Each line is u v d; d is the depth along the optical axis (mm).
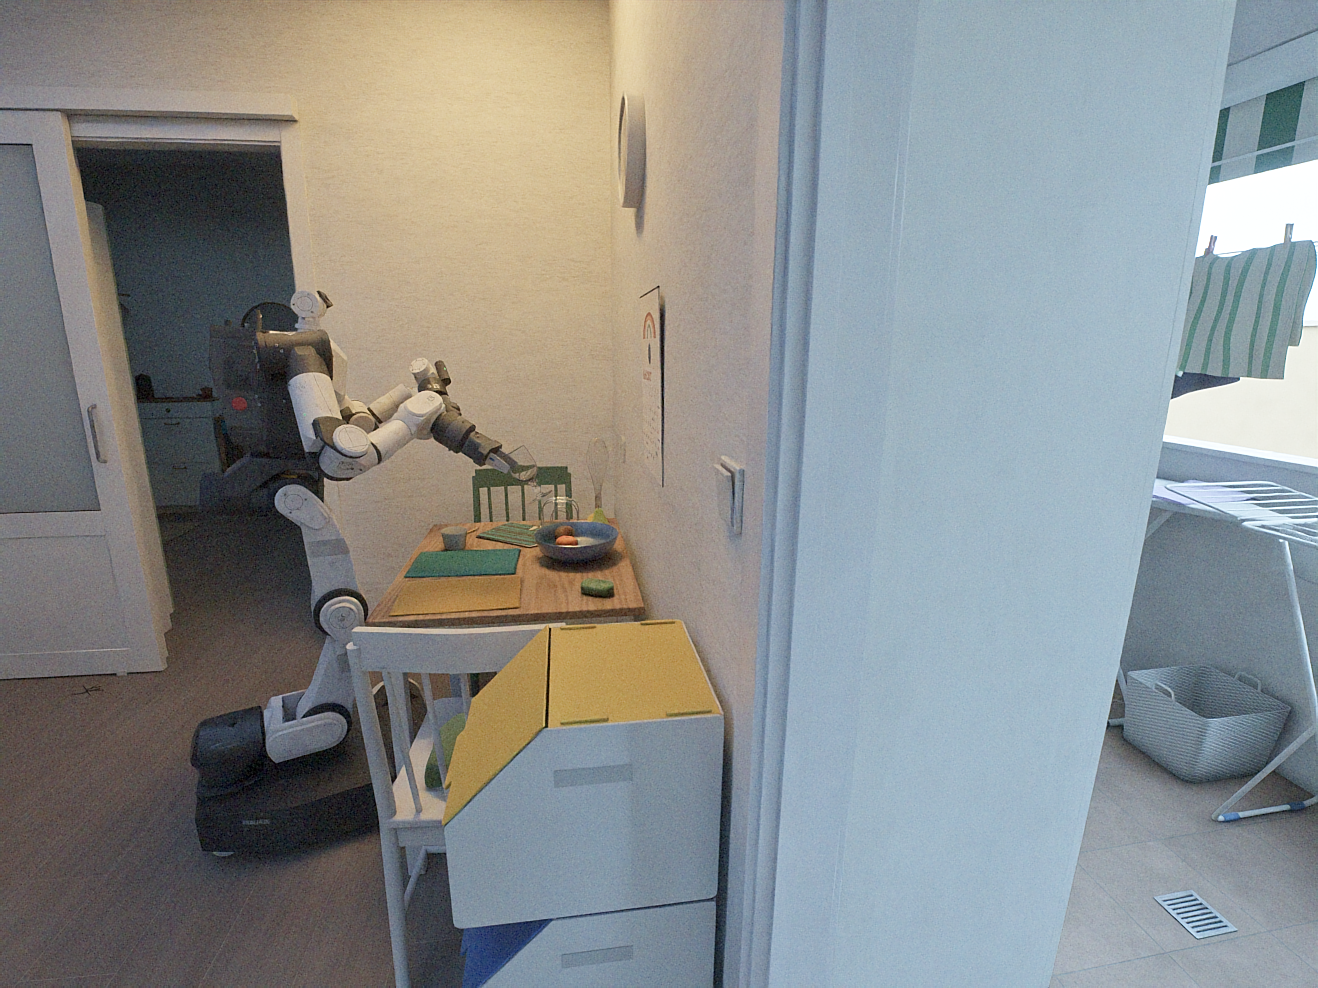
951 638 814
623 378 2166
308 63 2213
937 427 741
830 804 719
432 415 1530
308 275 2363
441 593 1553
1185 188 720
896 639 801
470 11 2253
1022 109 670
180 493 4976
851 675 683
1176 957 1370
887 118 553
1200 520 2224
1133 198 713
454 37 2265
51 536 2388
